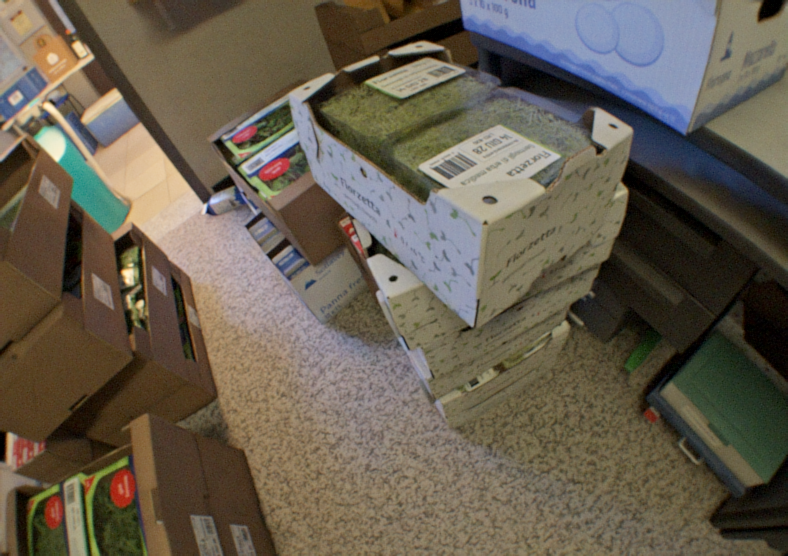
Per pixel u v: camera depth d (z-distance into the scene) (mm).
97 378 739
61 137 1454
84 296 725
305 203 837
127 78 1144
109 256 996
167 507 570
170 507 578
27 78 2006
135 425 662
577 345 931
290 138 986
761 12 266
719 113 274
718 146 271
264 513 869
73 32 3345
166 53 1169
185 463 699
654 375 829
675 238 457
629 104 338
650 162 401
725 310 734
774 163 234
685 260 459
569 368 904
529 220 251
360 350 1079
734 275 388
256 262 1387
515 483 787
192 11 1115
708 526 599
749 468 502
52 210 745
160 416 1010
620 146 273
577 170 249
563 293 541
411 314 397
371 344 1081
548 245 304
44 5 2892
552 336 699
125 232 1112
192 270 1462
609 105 478
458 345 510
